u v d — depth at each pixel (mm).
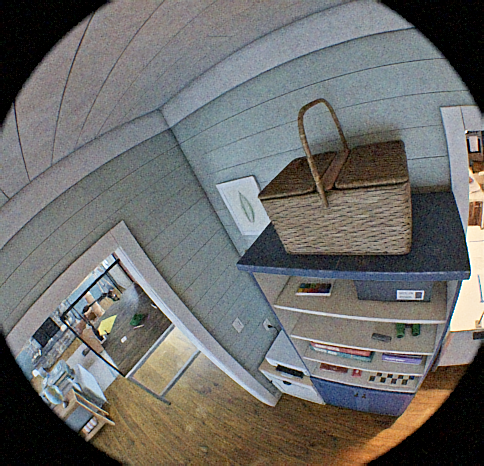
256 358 1806
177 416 2193
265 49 726
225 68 867
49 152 618
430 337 706
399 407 1056
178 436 1904
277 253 861
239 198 1332
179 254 1344
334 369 1289
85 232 941
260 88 877
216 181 1378
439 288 644
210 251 1516
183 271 1358
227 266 1618
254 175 1191
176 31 397
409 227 506
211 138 1195
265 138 1028
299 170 777
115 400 2636
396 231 528
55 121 446
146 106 1002
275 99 877
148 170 1206
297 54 682
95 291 5960
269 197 698
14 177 501
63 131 559
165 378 2849
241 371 1639
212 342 1454
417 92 535
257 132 1029
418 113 581
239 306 1686
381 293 752
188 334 1391
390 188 470
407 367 845
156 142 1239
